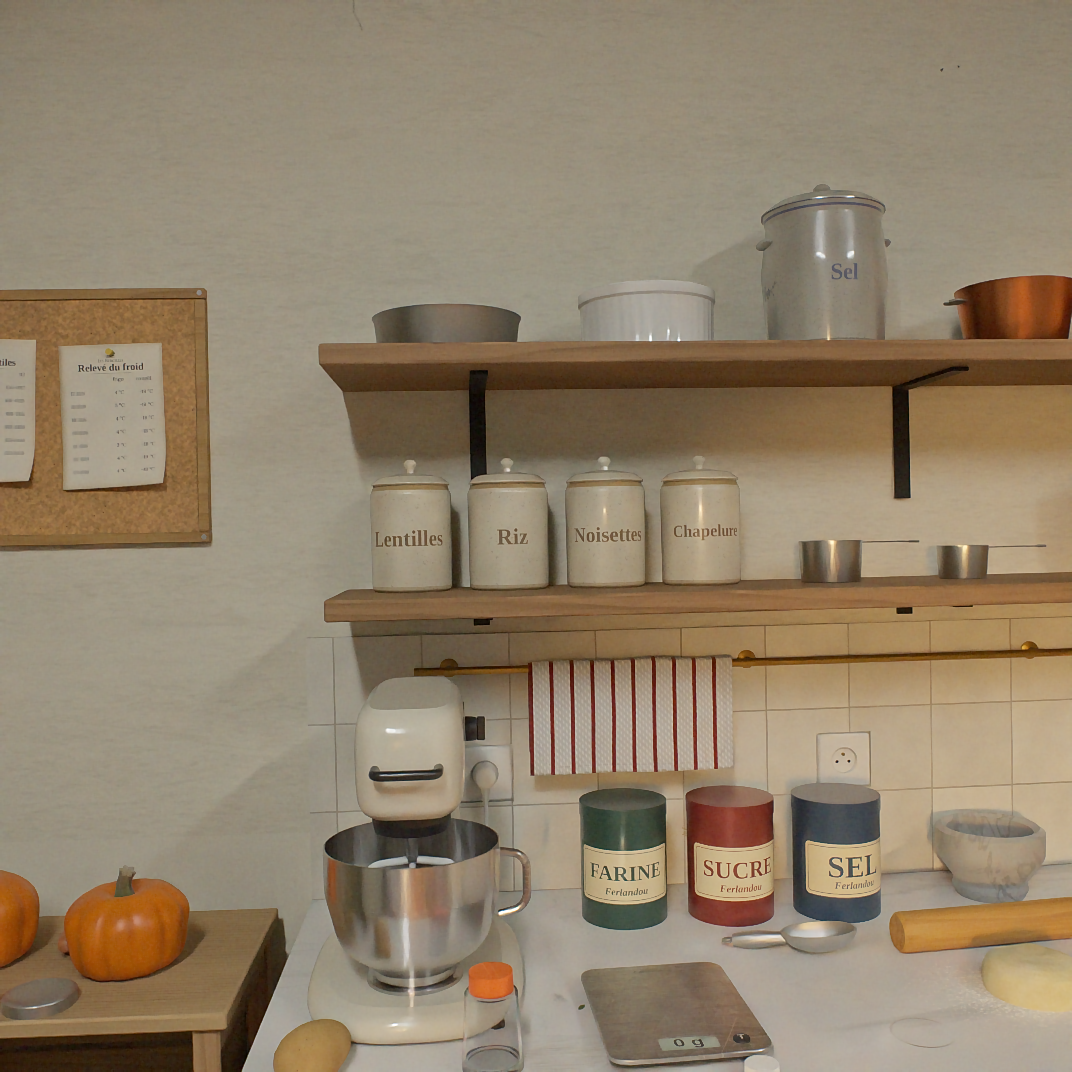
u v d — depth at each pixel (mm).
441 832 1163
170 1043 1532
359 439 1547
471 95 1556
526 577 1428
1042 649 1571
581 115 1567
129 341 1511
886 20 1600
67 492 1506
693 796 1462
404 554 1417
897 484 1595
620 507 1433
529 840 1562
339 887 1114
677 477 1460
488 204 1558
